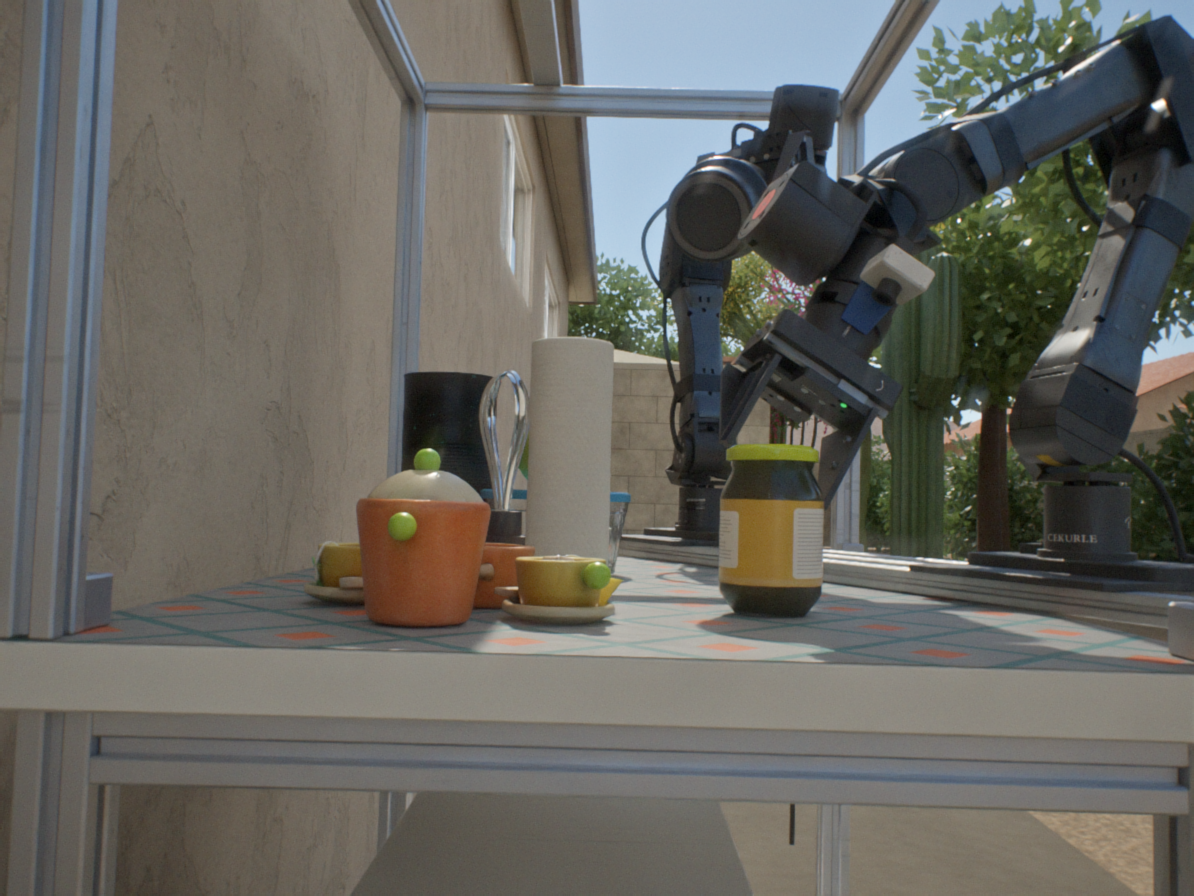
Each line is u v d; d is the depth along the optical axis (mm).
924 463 8204
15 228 478
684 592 814
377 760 479
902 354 8388
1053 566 774
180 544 915
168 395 882
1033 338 9015
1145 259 786
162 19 854
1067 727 464
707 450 1295
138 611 590
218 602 649
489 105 1318
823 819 1252
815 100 1049
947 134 755
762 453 643
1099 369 767
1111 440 770
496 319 3227
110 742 483
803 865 2301
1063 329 814
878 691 465
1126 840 2632
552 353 806
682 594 795
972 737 474
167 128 868
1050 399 772
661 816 869
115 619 551
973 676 465
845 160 1312
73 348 480
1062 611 715
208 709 466
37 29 483
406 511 535
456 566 546
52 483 471
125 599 815
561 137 4630
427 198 2030
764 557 635
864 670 466
